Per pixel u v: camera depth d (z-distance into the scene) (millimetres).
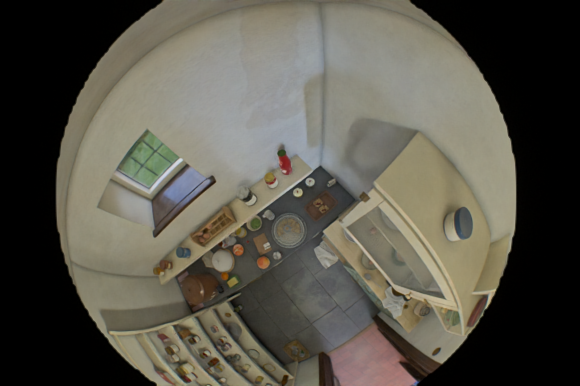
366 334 1238
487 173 146
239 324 1252
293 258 1904
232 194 930
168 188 727
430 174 316
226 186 835
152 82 223
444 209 267
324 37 385
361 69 409
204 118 454
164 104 309
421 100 294
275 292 1745
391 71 312
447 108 215
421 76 226
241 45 304
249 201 866
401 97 361
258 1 140
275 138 792
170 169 727
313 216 1271
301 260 1879
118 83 123
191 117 415
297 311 1590
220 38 245
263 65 415
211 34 216
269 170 995
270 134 744
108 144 219
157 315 648
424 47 123
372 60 335
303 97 662
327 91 675
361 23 215
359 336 1247
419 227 273
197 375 331
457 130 222
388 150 607
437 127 299
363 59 361
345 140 865
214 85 378
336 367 1041
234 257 1239
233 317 1297
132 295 554
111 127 198
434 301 264
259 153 807
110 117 174
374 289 896
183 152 495
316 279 1741
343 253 1070
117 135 235
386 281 883
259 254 1218
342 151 977
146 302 647
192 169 740
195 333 736
